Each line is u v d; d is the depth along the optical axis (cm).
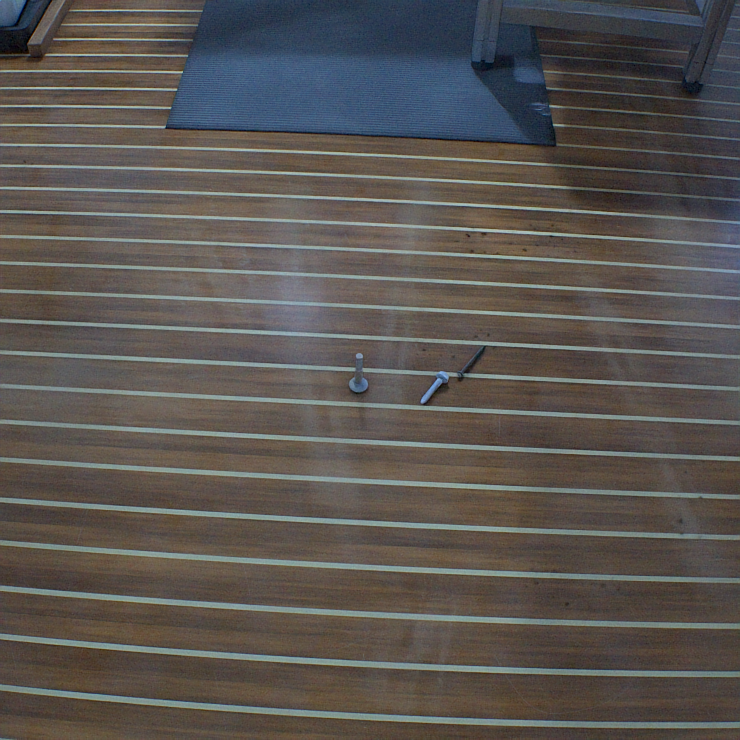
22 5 157.6
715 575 94.0
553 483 101.3
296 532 97.2
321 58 154.8
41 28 156.9
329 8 166.0
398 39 159.1
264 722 84.2
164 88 149.3
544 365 112.1
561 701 85.5
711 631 89.9
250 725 84.0
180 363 111.8
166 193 132.1
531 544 96.4
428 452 103.9
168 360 112.1
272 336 114.7
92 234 126.5
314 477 101.6
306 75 151.4
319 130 141.4
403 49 157.0
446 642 89.5
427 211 130.0
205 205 130.4
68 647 88.5
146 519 98.0
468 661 88.2
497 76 151.9
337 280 121.0
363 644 89.3
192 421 106.3
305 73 151.8
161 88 149.3
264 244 125.3
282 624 90.6
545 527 97.7
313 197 131.7
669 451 104.0
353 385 109.2
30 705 84.7
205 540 96.5
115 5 167.4
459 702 85.6
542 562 95.1
